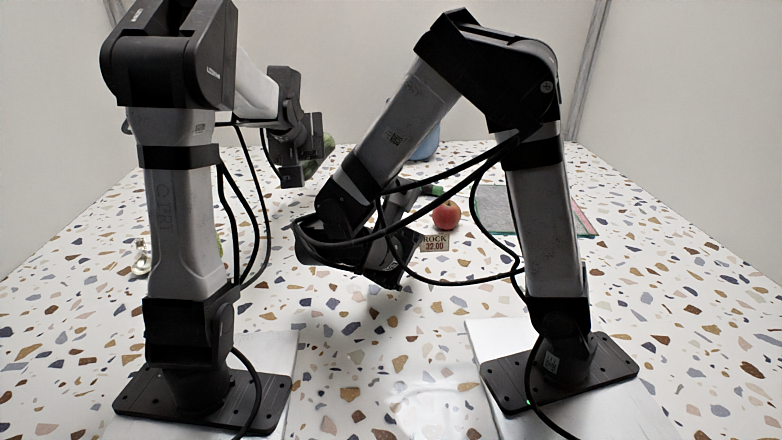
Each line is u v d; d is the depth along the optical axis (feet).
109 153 3.263
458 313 2.047
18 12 2.464
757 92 2.323
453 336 1.915
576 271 1.353
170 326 1.366
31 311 2.064
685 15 2.800
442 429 1.522
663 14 2.994
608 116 3.677
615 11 3.534
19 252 2.391
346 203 1.551
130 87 1.193
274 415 1.494
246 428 1.420
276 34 3.582
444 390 1.664
